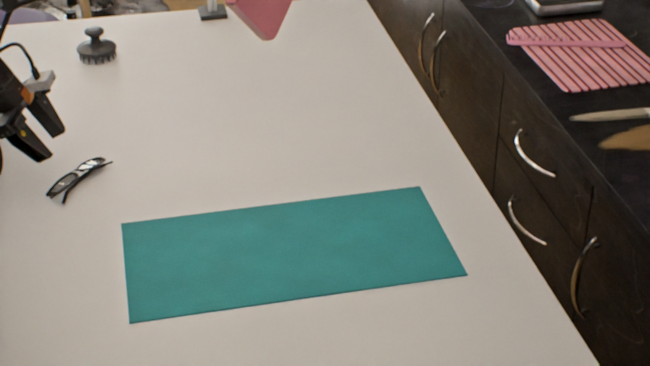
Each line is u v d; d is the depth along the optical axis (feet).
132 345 4.560
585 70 5.914
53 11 13.874
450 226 5.309
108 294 4.861
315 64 6.904
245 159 5.881
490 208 5.446
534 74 5.907
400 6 8.596
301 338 4.589
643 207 4.763
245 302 4.792
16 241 5.225
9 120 5.250
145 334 4.620
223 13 7.526
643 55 6.070
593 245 5.259
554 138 5.689
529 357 4.479
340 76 6.753
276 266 5.021
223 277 4.951
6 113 5.336
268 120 6.262
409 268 5.001
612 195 4.910
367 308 4.761
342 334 4.610
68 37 7.279
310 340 4.578
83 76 6.770
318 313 4.733
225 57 7.001
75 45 7.168
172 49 7.110
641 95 5.681
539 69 5.960
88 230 5.301
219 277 4.951
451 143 6.017
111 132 6.149
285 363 4.454
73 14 13.488
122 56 7.020
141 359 4.483
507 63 6.085
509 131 6.373
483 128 6.853
